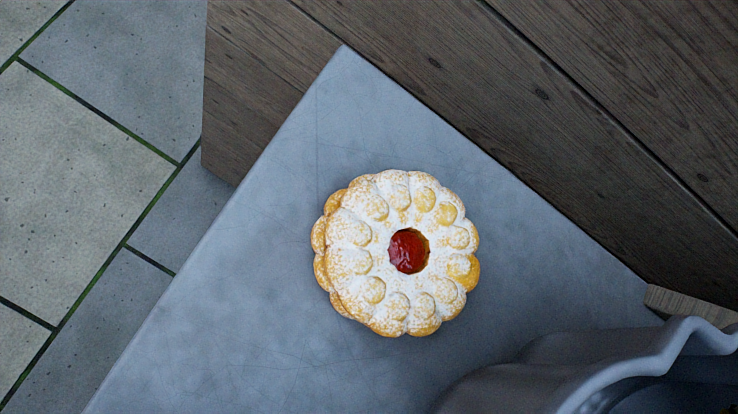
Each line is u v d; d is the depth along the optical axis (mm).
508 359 210
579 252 237
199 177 1021
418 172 177
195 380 160
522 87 301
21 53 927
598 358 140
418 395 190
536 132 333
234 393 164
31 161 901
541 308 222
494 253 217
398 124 210
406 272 170
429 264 172
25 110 912
